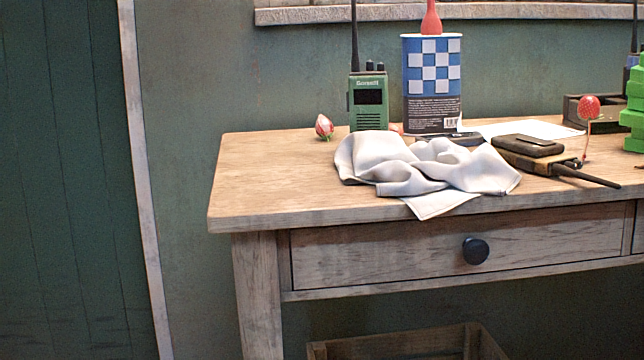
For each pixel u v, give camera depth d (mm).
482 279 800
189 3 1103
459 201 716
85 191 1346
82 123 1307
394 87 1189
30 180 1323
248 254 734
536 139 834
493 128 1086
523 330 1367
